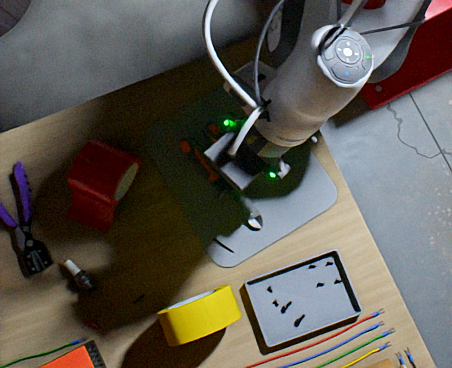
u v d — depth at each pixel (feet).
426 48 5.869
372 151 5.553
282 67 2.359
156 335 2.834
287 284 2.901
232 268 2.944
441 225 5.288
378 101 5.685
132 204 3.072
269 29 2.509
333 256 2.944
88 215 3.054
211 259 2.962
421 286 5.101
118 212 3.058
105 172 2.851
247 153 2.386
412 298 5.067
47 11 6.169
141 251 2.984
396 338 2.803
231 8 6.128
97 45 6.015
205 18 2.064
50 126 3.236
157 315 2.869
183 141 3.085
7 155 3.181
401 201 5.377
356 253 2.955
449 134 5.591
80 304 2.894
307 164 3.120
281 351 2.795
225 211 3.041
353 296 2.870
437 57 5.832
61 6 6.186
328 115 2.287
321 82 2.138
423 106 5.698
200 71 3.332
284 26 2.360
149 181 3.114
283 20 2.378
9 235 3.024
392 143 5.575
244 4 6.141
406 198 5.385
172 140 3.184
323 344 2.802
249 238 2.989
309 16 2.350
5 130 5.710
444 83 5.776
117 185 2.866
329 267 2.925
